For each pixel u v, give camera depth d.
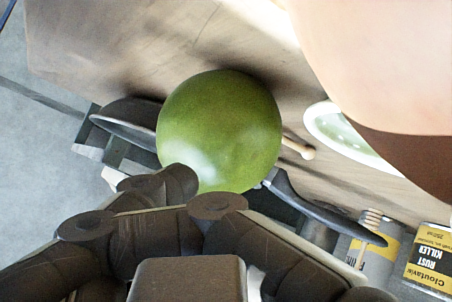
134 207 0.140
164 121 0.214
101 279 0.103
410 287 0.640
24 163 1.310
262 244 0.094
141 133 0.534
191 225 0.108
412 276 0.477
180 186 0.165
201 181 0.213
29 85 1.307
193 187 0.170
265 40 0.186
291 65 0.202
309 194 0.688
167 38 0.233
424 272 0.467
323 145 0.331
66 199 1.368
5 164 1.287
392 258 0.575
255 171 0.214
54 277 0.093
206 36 0.208
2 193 1.287
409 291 0.639
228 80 0.216
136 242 0.104
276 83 0.235
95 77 0.426
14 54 1.285
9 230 1.300
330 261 0.087
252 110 0.207
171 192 0.160
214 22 0.189
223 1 0.167
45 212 1.343
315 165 0.425
